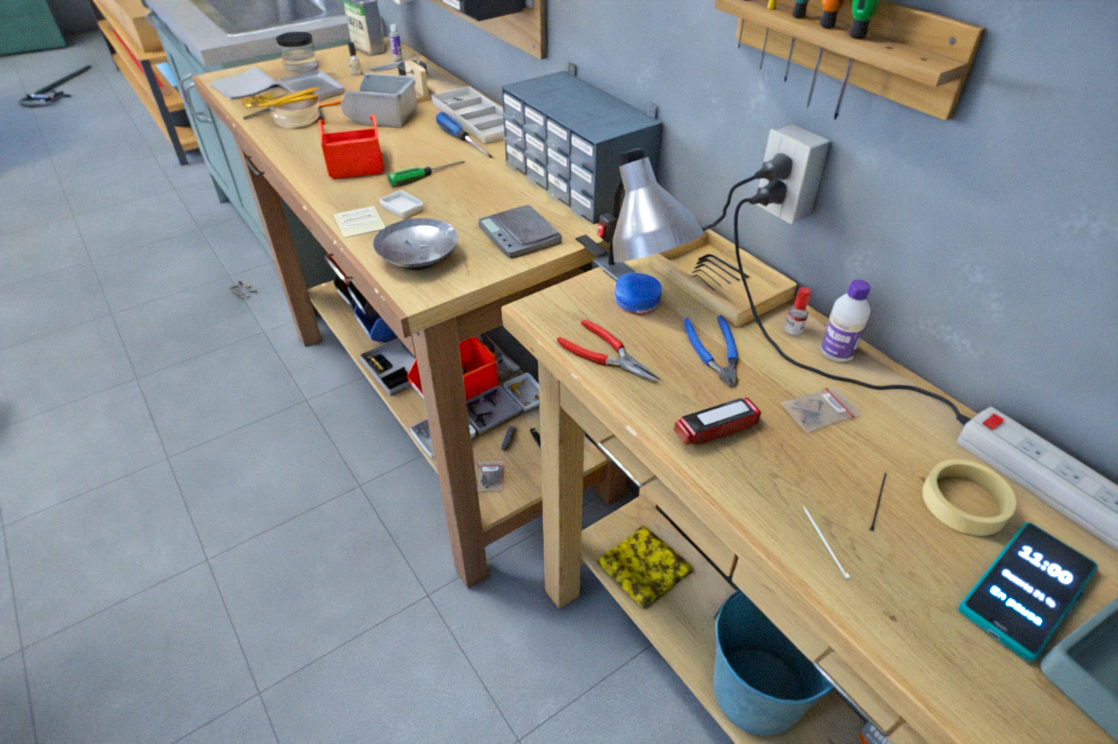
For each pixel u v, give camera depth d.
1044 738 0.649
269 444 2.033
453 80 1.783
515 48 1.530
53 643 1.595
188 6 2.087
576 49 1.358
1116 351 0.782
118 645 1.593
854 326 0.978
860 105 0.919
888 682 0.695
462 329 1.233
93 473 1.952
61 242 2.801
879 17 0.839
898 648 0.711
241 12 2.219
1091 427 0.838
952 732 0.653
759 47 0.995
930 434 0.924
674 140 1.233
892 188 0.928
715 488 0.857
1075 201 0.757
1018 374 0.886
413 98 1.610
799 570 0.775
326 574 1.727
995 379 0.914
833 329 0.998
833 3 0.839
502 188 1.377
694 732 1.463
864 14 0.813
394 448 2.025
